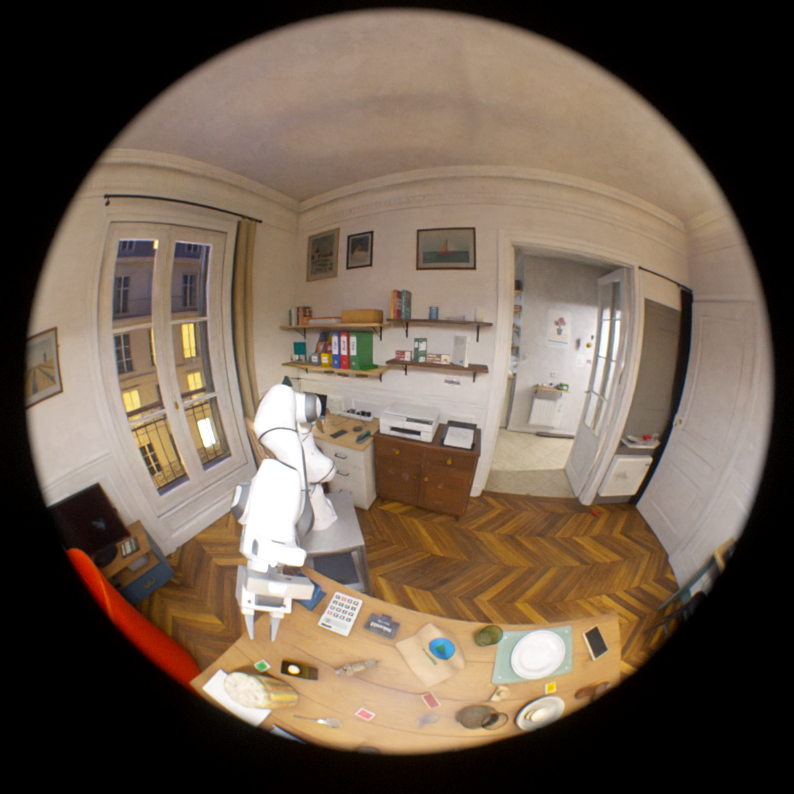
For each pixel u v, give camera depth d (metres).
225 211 1.069
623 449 1.359
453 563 1.266
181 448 1.156
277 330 2.062
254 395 1.742
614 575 0.703
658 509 0.901
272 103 0.370
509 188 1.207
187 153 0.415
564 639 0.231
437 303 1.726
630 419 1.292
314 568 0.990
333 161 1.067
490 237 1.439
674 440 0.948
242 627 0.532
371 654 0.317
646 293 1.010
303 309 1.971
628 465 1.264
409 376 1.963
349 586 0.968
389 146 0.945
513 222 1.335
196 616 0.420
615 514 1.299
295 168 1.063
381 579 1.144
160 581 0.429
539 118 0.438
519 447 2.871
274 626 0.155
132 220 0.421
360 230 1.778
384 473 1.762
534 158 0.815
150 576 0.374
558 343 2.832
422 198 1.487
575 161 0.664
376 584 1.101
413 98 0.499
